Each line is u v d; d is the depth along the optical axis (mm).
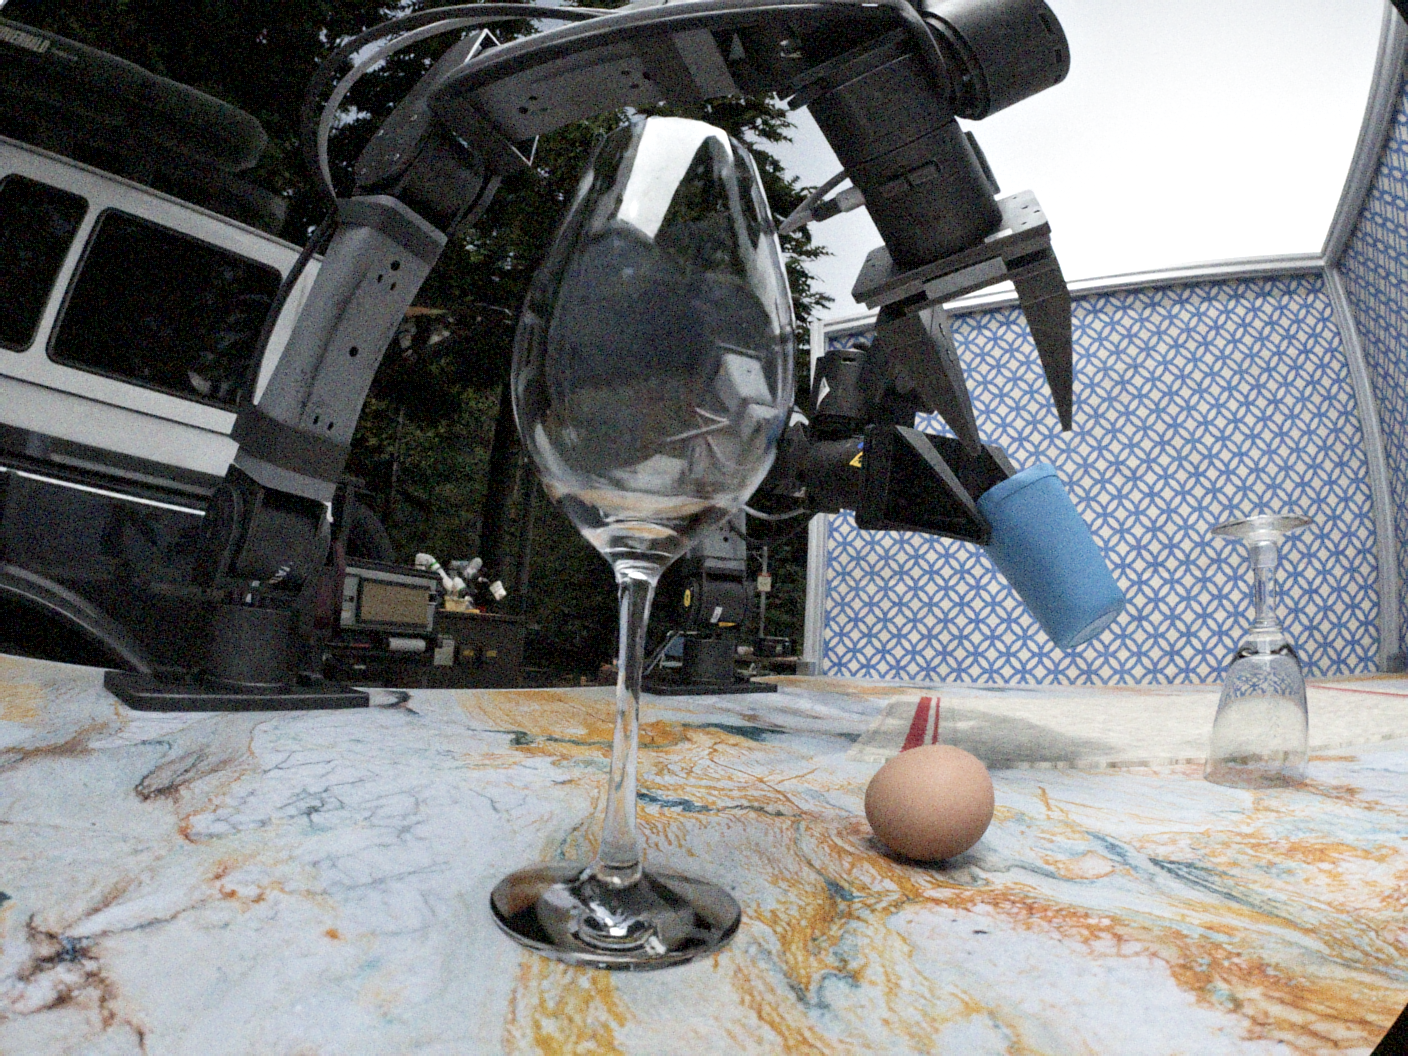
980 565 997
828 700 713
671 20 178
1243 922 95
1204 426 782
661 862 191
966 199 237
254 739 259
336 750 276
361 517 2778
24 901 63
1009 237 230
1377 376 535
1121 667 816
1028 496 334
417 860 165
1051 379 268
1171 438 818
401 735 339
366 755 279
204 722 264
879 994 106
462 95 301
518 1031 89
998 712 555
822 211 275
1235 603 712
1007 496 340
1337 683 492
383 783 238
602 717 502
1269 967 71
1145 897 129
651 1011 101
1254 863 127
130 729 211
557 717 481
